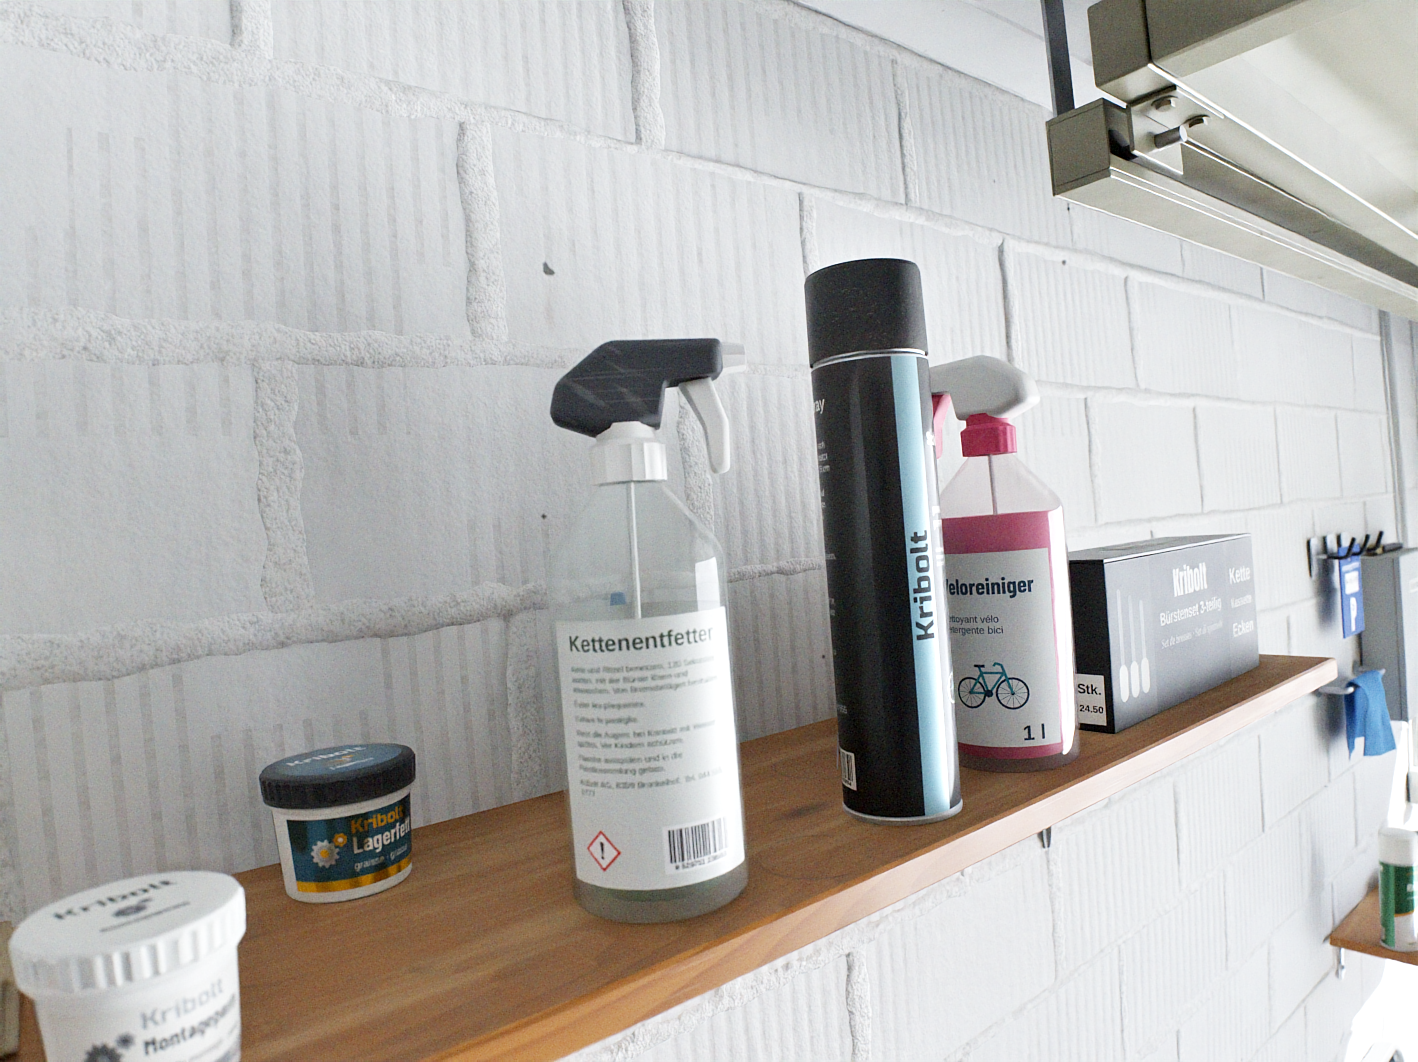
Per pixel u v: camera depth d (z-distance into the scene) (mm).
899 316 469
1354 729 1487
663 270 667
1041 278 983
